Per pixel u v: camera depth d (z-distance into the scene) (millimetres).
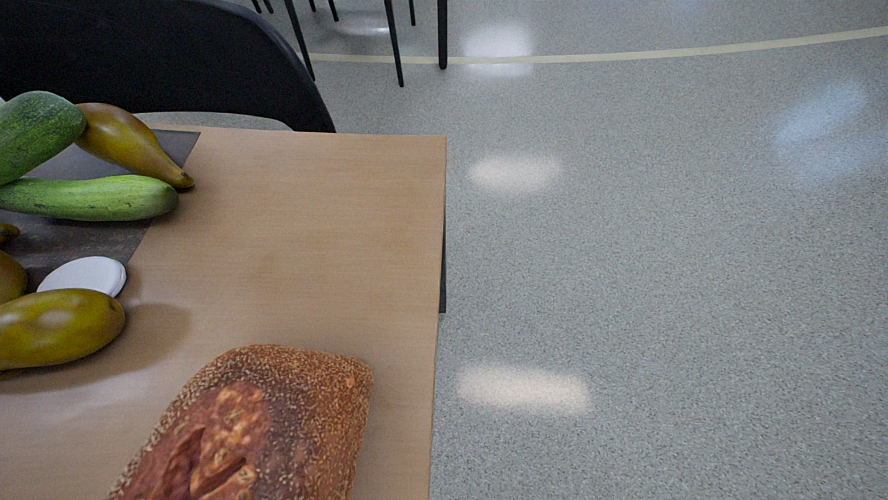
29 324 257
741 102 1437
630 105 1466
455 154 1376
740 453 875
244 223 363
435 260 334
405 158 401
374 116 1497
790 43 1574
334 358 238
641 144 1361
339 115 1506
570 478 851
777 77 1489
